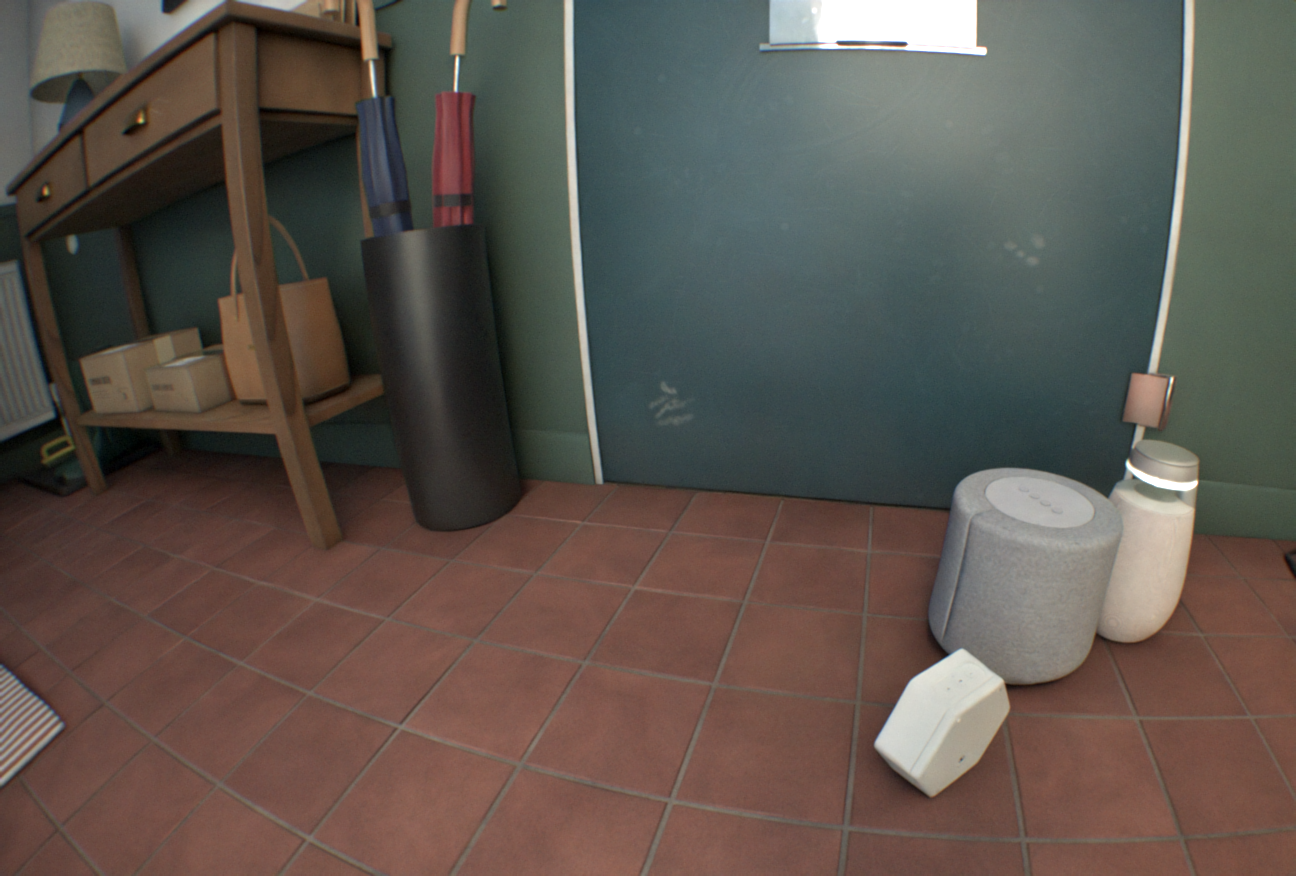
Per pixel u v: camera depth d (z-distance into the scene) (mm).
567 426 1027
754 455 986
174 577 714
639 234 857
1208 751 482
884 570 811
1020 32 635
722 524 930
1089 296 778
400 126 825
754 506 988
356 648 623
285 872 346
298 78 614
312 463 781
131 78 485
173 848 328
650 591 762
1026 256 773
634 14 705
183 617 627
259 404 866
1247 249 692
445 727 526
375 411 1095
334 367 864
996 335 831
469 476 872
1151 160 673
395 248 694
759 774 501
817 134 752
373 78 596
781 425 955
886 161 752
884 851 425
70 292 1159
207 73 489
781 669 631
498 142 821
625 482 1073
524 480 1080
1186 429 830
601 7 704
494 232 891
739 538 892
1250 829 392
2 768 305
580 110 782
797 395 928
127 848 309
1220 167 652
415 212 894
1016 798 466
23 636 509
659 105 764
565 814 450
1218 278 722
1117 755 495
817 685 608
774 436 965
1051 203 733
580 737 532
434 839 408
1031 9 617
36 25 728
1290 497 827
